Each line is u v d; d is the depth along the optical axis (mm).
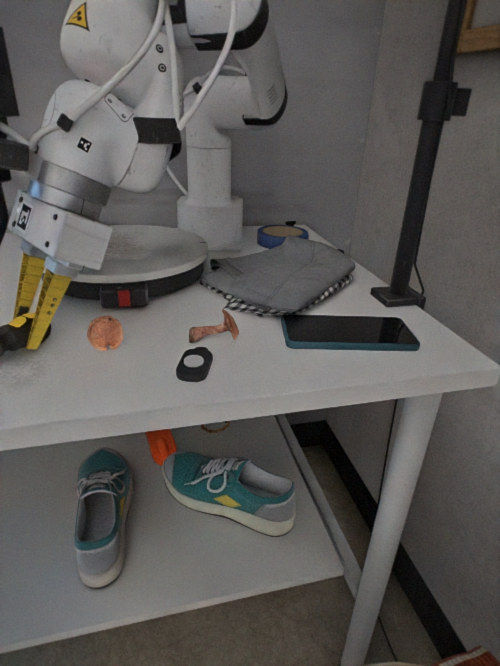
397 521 620
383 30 887
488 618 735
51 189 418
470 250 704
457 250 733
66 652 859
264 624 918
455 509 795
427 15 756
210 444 1035
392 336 514
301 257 685
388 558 659
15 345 453
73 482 919
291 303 547
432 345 518
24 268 487
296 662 858
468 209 701
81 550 681
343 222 1070
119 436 1049
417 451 559
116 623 684
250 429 1088
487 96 645
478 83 659
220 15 512
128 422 393
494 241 655
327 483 1266
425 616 915
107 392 413
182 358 451
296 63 883
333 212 1052
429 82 501
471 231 698
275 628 912
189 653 865
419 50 784
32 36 764
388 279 947
